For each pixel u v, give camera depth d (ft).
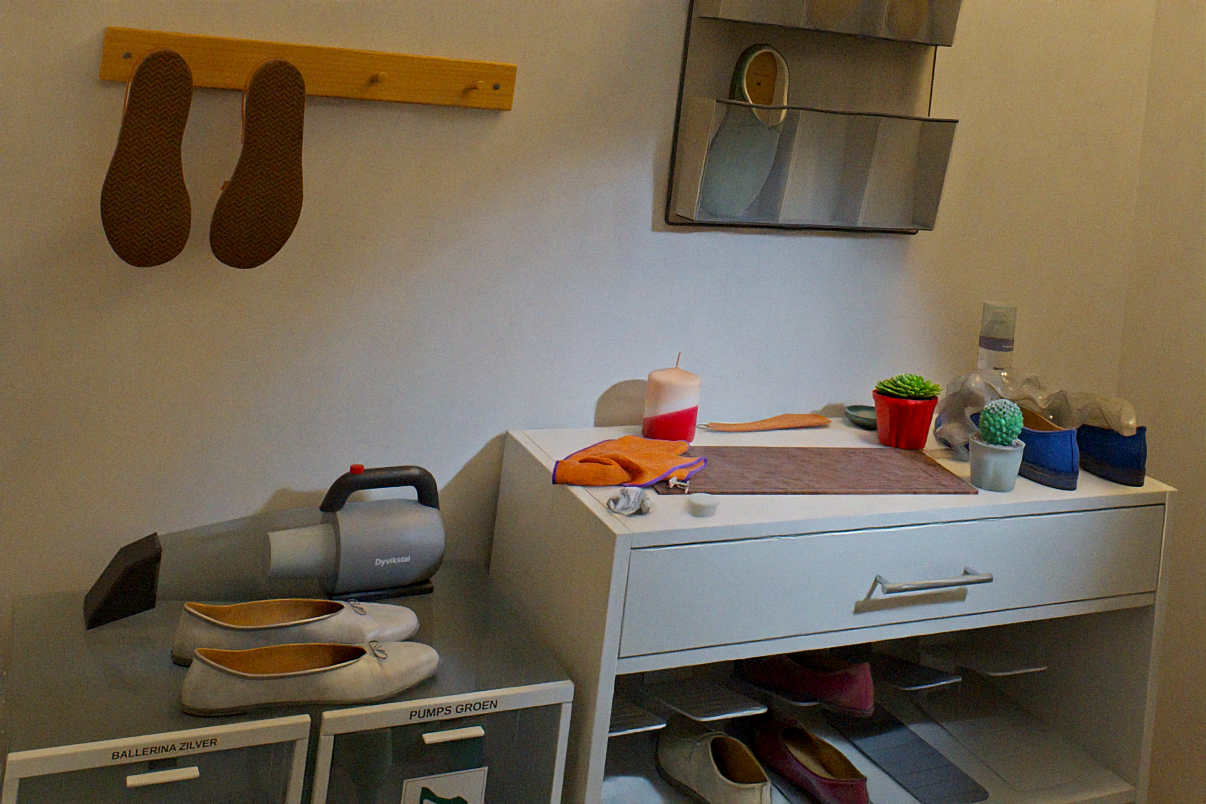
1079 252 7.064
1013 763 5.729
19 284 4.784
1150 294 7.068
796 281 6.268
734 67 6.070
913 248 6.573
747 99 5.887
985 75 6.762
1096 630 5.957
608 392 5.837
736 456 5.499
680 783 5.224
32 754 3.791
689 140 5.899
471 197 5.543
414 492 5.450
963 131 6.703
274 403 5.193
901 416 5.846
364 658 4.336
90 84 4.881
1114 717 5.805
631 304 5.882
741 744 5.215
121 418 4.943
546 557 5.036
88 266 4.886
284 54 5.140
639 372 5.904
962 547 5.205
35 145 4.801
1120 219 7.193
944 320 6.665
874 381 6.477
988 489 5.431
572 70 5.740
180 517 5.042
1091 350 7.112
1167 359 6.912
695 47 5.979
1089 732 5.919
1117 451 5.741
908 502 5.180
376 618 4.679
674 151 5.932
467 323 5.543
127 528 4.958
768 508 4.942
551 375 5.715
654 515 4.743
